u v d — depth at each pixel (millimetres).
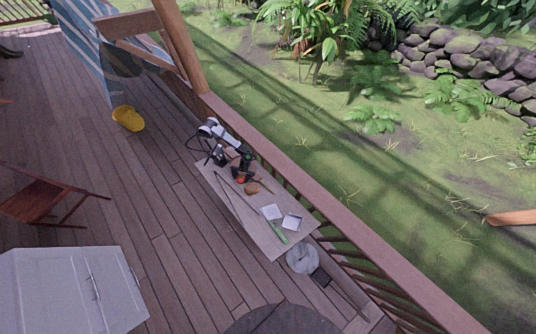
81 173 2014
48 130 2368
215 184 1065
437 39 2960
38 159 2113
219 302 1392
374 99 2871
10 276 860
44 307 863
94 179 1974
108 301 1151
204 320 1333
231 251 1595
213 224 1718
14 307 797
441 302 675
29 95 2766
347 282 1470
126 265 1501
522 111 2657
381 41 3700
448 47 2885
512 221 1603
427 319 806
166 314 1350
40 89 2851
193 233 1671
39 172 2016
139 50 966
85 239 1634
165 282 1460
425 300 678
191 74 1219
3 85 2901
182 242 1627
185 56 1096
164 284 1453
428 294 688
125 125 2231
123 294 1287
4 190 1893
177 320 1331
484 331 631
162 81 2847
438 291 694
